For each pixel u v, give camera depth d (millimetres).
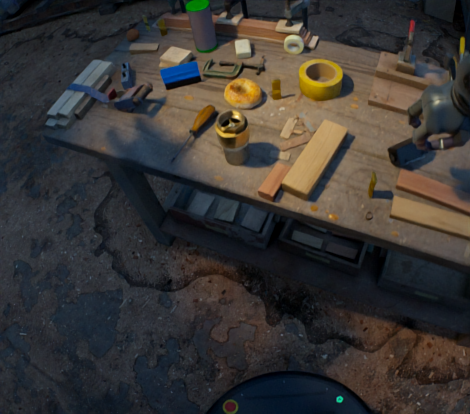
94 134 966
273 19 2486
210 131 908
